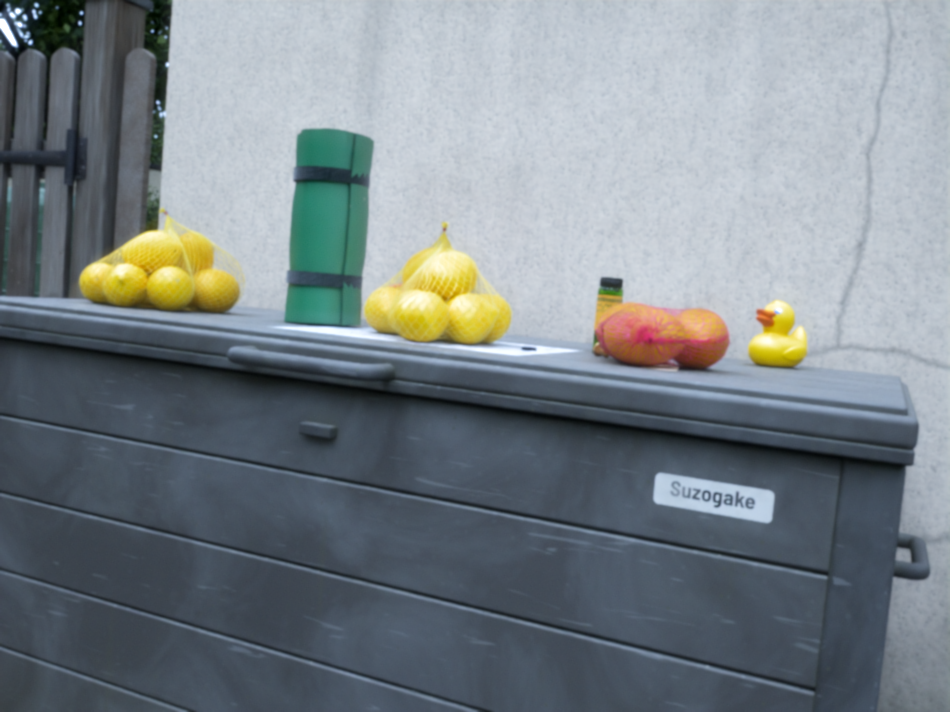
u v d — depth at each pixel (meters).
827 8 1.374
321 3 1.745
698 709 0.868
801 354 1.215
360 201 1.260
